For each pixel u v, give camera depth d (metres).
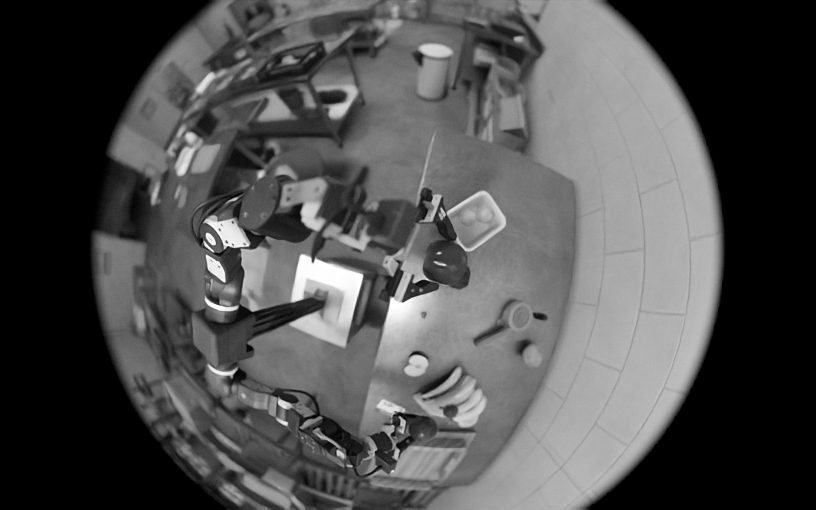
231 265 0.271
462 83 1.759
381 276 0.273
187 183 0.711
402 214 0.166
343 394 1.357
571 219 0.678
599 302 0.463
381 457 0.229
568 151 0.756
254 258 1.500
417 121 1.665
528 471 0.300
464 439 0.543
